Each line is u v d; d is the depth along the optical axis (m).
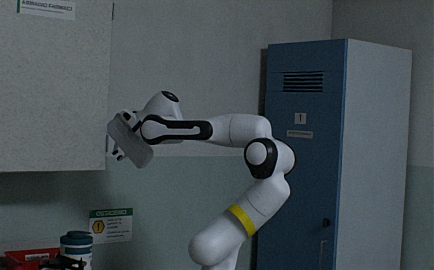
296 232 2.822
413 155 2.957
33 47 1.998
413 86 2.967
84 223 2.506
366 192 2.767
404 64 2.905
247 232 1.891
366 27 3.192
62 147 2.077
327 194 2.688
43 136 2.033
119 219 2.602
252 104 3.042
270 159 1.829
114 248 2.597
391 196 2.886
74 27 2.084
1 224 2.291
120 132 2.222
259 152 1.831
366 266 2.794
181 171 2.795
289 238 2.855
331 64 2.691
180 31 2.758
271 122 2.969
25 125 1.993
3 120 1.947
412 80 2.972
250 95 3.031
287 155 1.901
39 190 2.380
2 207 2.291
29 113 2.000
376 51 2.768
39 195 2.381
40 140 2.028
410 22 2.987
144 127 2.034
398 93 2.885
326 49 2.715
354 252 2.735
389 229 2.889
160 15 2.688
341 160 2.655
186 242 2.829
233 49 2.952
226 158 2.954
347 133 2.666
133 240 2.654
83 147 2.126
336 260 2.661
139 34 2.627
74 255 2.063
